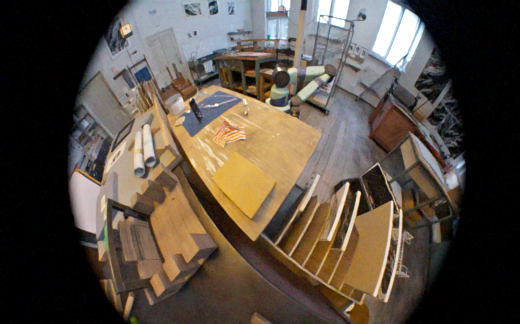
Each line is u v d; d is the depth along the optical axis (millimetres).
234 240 404
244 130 434
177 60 2258
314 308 228
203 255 184
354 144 1660
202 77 2938
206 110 555
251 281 193
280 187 325
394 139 1299
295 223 738
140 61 1284
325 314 206
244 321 133
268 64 2087
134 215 172
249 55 1575
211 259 214
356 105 2577
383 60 1594
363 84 2563
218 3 1826
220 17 2274
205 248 177
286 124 477
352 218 382
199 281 178
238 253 229
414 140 550
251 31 3369
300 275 771
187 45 2191
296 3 1903
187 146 415
